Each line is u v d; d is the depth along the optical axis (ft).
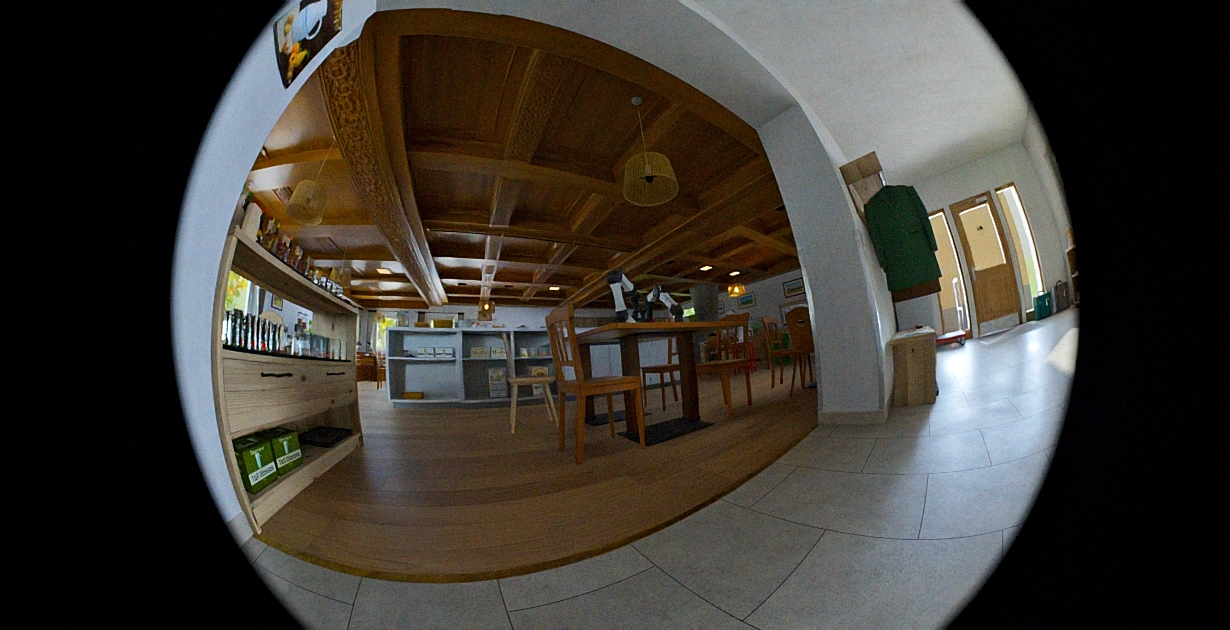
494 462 4.277
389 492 2.328
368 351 20.803
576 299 29.304
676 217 14.849
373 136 4.737
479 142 7.823
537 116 6.670
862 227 4.655
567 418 8.376
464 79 5.169
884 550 0.865
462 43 3.997
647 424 7.024
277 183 3.674
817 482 2.429
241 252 0.782
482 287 23.283
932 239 3.323
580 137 8.605
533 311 31.963
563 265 20.033
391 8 1.383
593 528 2.355
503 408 10.247
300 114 2.534
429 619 0.654
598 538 2.161
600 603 1.226
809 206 4.882
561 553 1.880
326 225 7.664
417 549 1.434
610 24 3.133
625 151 9.589
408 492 2.511
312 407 2.126
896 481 1.639
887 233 4.356
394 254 12.417
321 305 3.219
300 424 2.442
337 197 6.900
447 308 26.690
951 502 0.731
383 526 1.556
